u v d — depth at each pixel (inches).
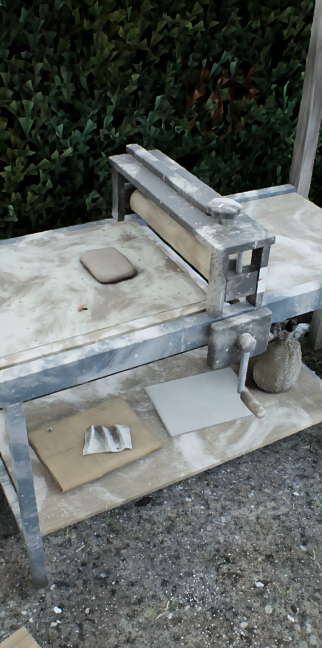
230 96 91.63
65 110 82.42
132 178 71.31
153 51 83.37
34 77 74.45
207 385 91.99
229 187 97.17
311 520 83.93
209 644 69.10
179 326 62.43
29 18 69.84
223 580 75.87
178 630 70.28
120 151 89.05
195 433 84.60
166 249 76.52
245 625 71.24
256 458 92.48
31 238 74.89
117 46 77.53
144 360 61.81
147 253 73.02
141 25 78.88
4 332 59.34
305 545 80.64
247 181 102.36
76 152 81.27
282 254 76.95
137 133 92.47
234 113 96.35
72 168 83.27
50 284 66.50
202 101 92.24
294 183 94.97
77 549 78.08
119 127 84.15
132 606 72.33
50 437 80.08
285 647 69.31
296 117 97.86
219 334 63.30
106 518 82.22
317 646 69.58
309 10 90.21
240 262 62.14
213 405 88.66
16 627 69.18
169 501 85.16
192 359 97.28
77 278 67.78
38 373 55.83
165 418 86.05
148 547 79.04
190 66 84.55
